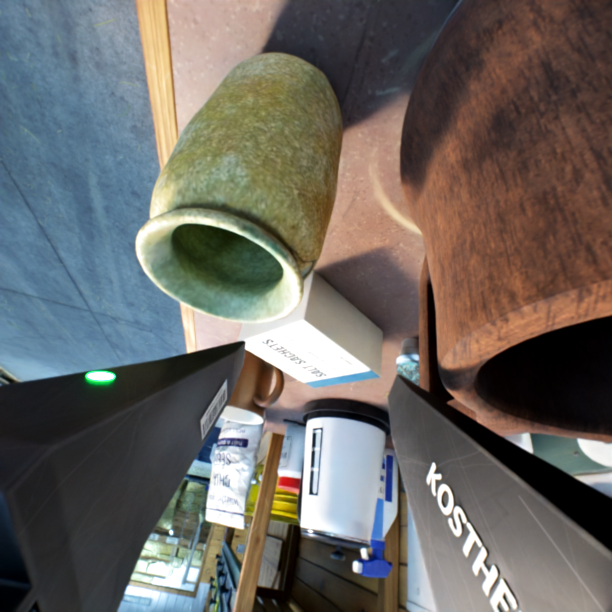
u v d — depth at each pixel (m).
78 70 1.089
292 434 0.794
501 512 0.058
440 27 0.163
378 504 0.692
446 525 0.072
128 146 1.294
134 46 1.001
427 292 0.191
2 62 1.110
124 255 1.890
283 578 1.810
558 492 0.053
